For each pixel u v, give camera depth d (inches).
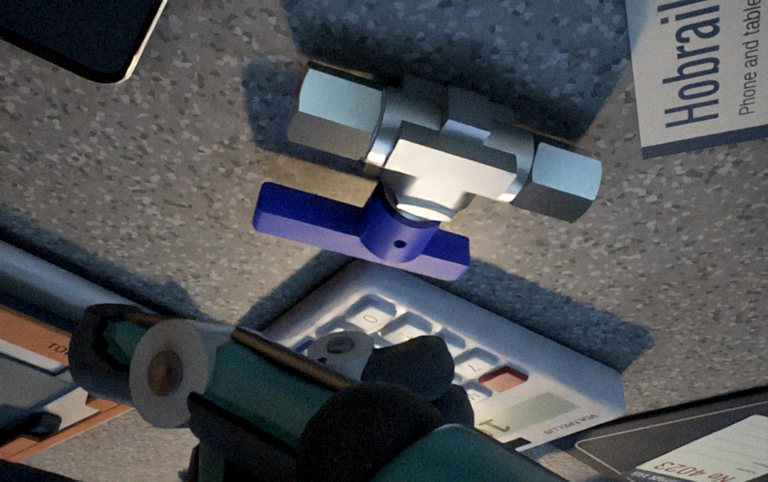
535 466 2.18
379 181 8.35
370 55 7.25
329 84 6.79
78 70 7.16
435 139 6.92
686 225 9.07
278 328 11.46
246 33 7.14
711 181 8.38
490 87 7.47
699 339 11.35
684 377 12.45
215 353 2.75
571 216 7.67
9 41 6.92
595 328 11.31
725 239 9.24
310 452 2.33
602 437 14.58
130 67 7.09
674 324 11.04
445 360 3.75
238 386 2.66
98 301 11.01
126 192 9.36
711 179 8.35
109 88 7.88
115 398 3.04
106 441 17.38
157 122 8.26
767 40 6.74
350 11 6.84
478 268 10.19
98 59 7.03
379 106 6.91
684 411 13.30
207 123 8.21
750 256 9.50
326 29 7.03
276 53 7.31
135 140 8.54
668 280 10.09
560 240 9.52
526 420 12.63
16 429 15.63
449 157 6.90
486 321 10.82
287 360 2.73
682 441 14.44
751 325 10.90
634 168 8.30
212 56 7.41
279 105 7.90
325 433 2.32
